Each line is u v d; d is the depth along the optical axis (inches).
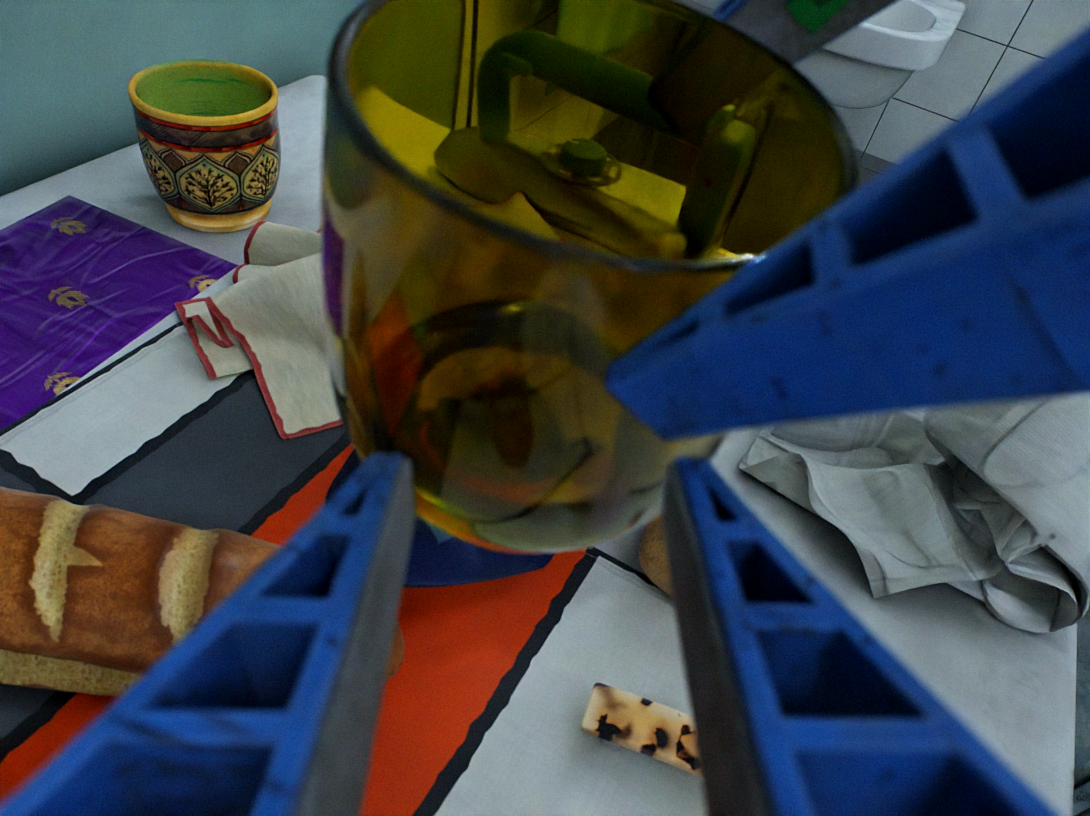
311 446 16.33
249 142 19.44
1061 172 2.65
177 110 21.05
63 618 11.15
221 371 17.10
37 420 15.58
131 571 11.52
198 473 15.36
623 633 14.45
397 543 3.70
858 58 48.05
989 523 15.96
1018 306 2.38
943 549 15.99
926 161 2.71
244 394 17.04
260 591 3.08
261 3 26.09
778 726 2.53
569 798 12.20
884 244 2.95
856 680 2.90
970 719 14.44
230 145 19.15
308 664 2.74
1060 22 54.24
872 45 47.27
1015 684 15.15
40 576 11.30
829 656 3.04
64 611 11.17
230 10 25.11
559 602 14.69
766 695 2.65
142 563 11.60
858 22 5.35
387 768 12.05
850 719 2.56
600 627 14.46
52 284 18.51
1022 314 2.40
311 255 17.74
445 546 14.63
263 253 19.67
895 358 2.78
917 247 2.46
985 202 2.34
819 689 3.15
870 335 2.74
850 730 2.53
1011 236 2.20
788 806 2.28
